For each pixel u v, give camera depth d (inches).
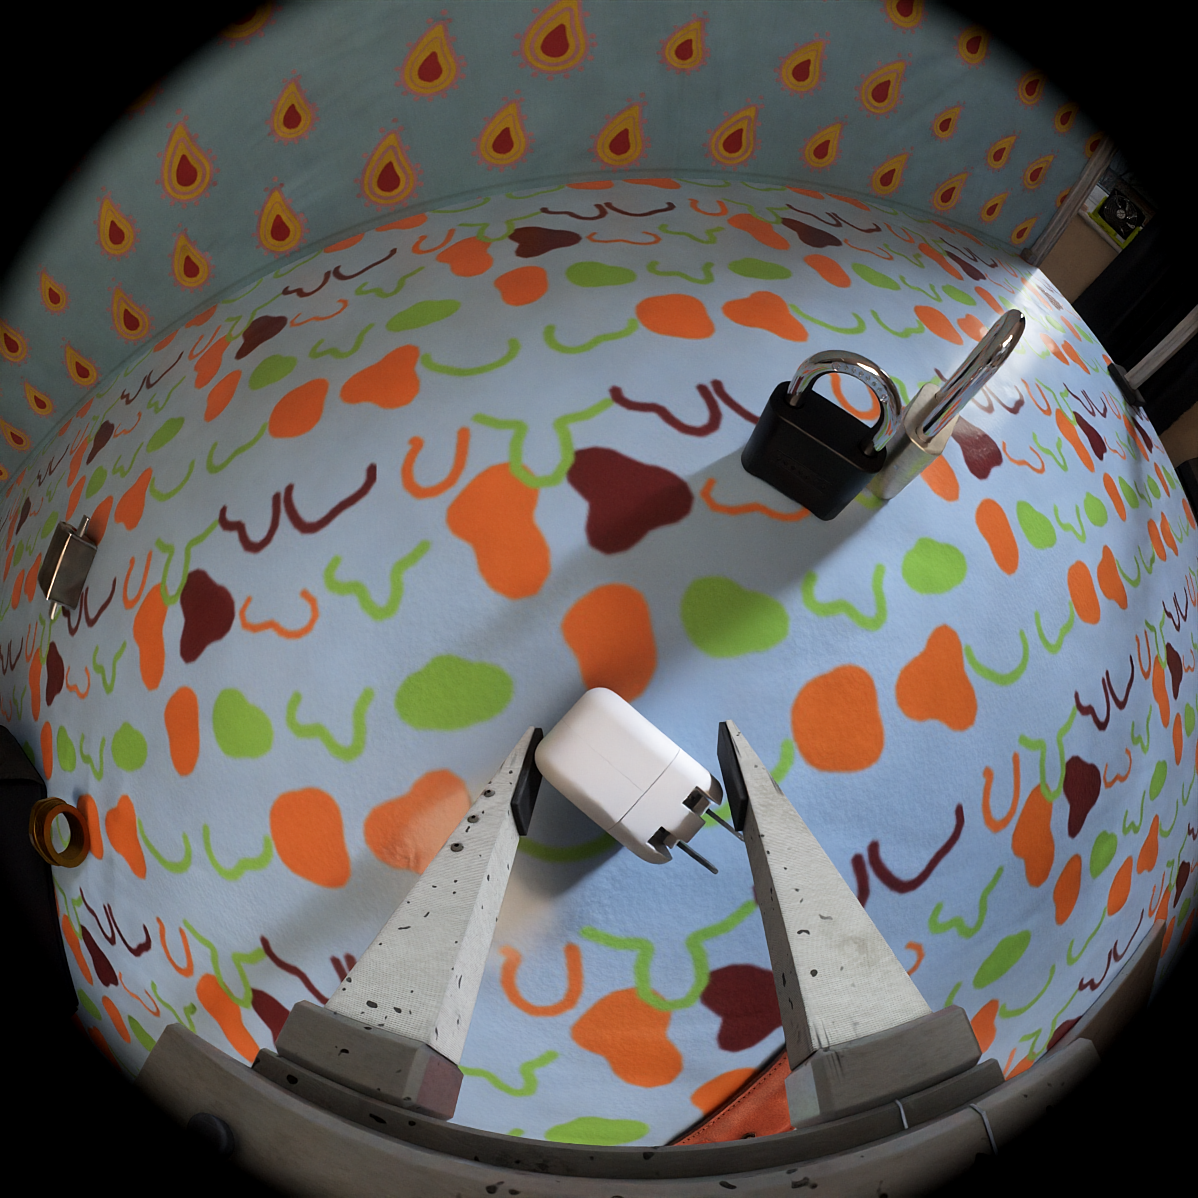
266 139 5.31
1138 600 6.55
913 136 7.89
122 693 5.75
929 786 5.58
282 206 7.75
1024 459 7.61
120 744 5.42
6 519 7.46
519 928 5.07
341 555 6.67
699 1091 4.04
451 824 5.51
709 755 5.84
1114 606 6.49
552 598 6.47
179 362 8.73
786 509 6.94
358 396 7.69
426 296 8.64
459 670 6.16
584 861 5.40
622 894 5.25
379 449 7.27
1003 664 6.15
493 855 3.13
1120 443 8.40
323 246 9.90
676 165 10.38
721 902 5.20
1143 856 4.34
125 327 7.75
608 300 8.44
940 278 9.92
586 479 7.05
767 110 8.05
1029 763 5.56
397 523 6.83
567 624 6.37
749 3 4.03
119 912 4.11
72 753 5.15
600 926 5.10
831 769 5.74
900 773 5.68
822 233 10.06
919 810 5.48
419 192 9.46
